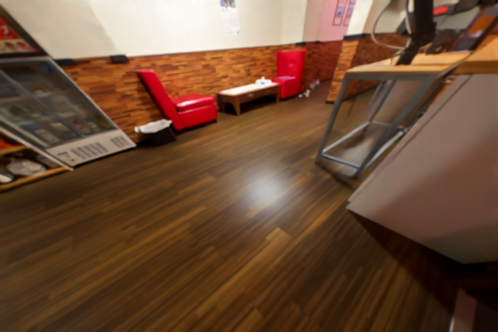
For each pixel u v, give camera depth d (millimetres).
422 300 564
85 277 720
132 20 1475
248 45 2305
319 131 1751
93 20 1126
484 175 423
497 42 643
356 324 529
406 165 537
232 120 2284
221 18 1903
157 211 1003
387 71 634
